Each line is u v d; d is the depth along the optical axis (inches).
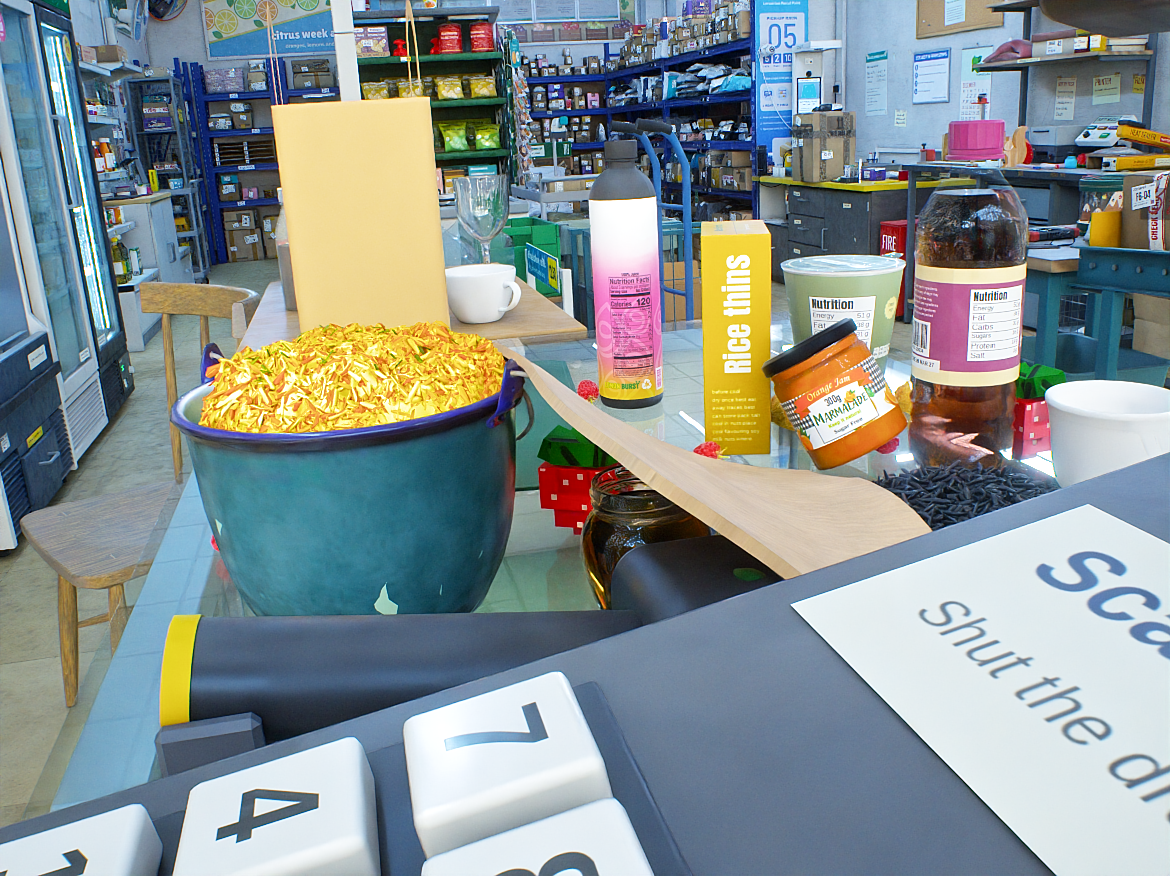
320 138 29.47
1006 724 4.31
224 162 411.50
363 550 16.06
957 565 5.63
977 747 4.21
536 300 53.72
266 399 15.81
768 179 269.72
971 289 22.44
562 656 5.67
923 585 5.51
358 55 223.89
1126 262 80.37
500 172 251.76
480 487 17.00
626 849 3.62
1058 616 4.96
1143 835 3.57
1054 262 85.54
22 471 121.25
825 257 33.49
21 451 121.48
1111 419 20.97
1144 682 4.35
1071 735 4.15
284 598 16.65
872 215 223.20
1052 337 88.97
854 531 18.06
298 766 4.56
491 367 17.77
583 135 429.92
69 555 70.37
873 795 4.11
